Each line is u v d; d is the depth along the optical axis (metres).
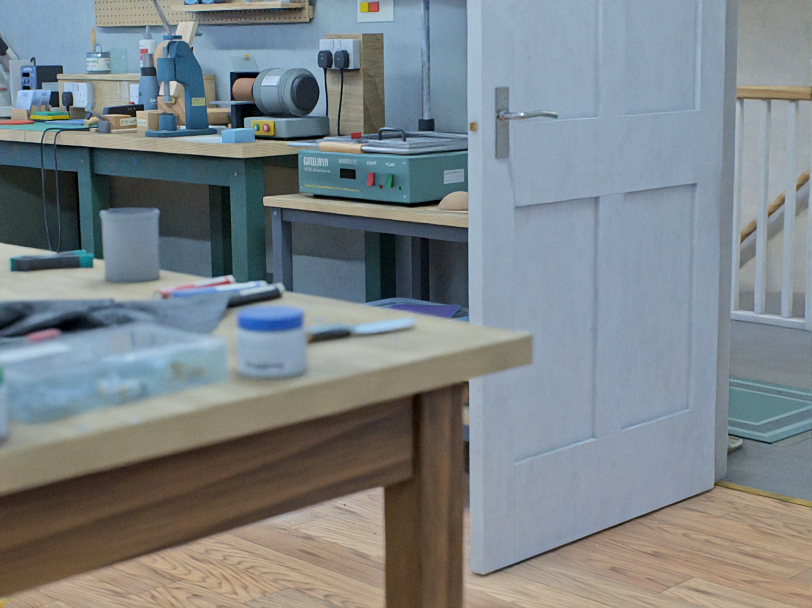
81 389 1.439
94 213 4.784
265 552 3.540
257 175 4.233
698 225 3.778
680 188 3.729
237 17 5.075
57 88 5.681
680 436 3.834
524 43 3.259
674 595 3.236
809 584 3.290
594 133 3.443
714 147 3.787
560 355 3.474
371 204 3.918
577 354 3.518
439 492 1.692
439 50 4.471
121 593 3.289
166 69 4.513
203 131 4.602
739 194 6.264
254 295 1.887
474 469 3.326
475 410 3.299
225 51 5.190
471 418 3.311
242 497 1.505
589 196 3.458
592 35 3.418
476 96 3.173
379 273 4.618
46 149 4.945
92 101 5.446
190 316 1.774
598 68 3.440
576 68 3.392
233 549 3.563
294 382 1.457
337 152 3.994
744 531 3.646
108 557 1.399
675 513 3.789
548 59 3.321
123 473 1.400
